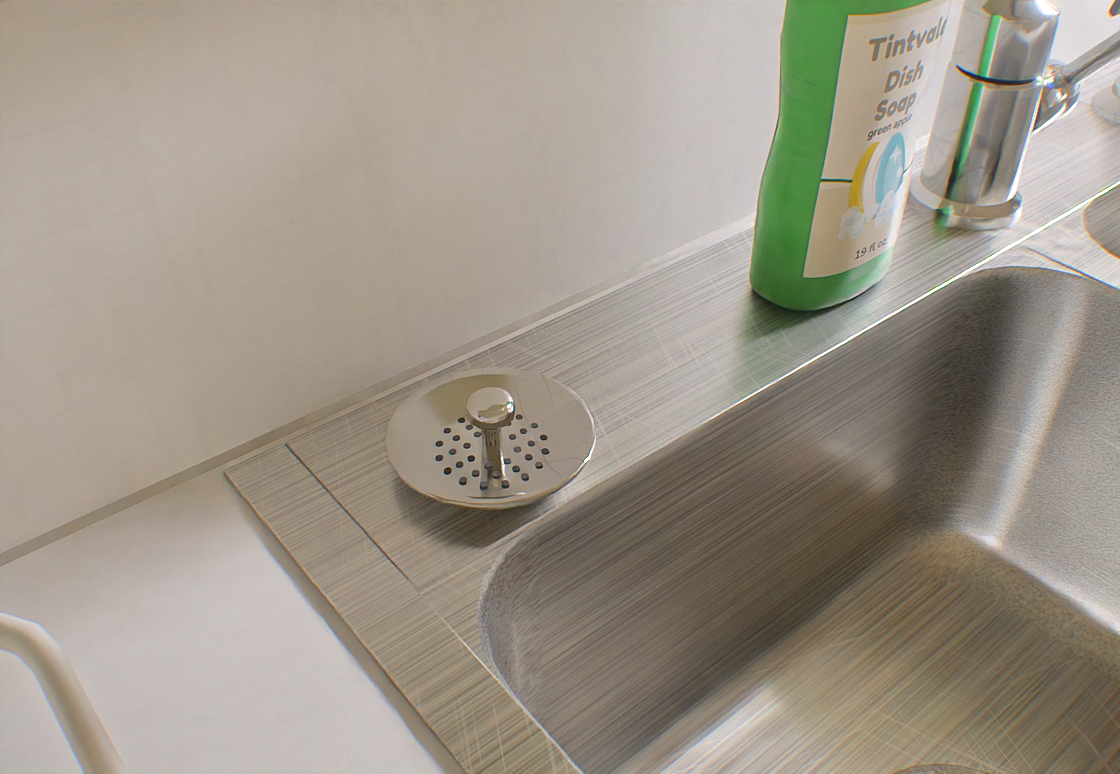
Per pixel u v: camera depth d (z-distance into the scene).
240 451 0.417
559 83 0.433
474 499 0.376
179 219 0.354
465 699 0.325
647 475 0.415
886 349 0.497
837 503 0.545
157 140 0.336
